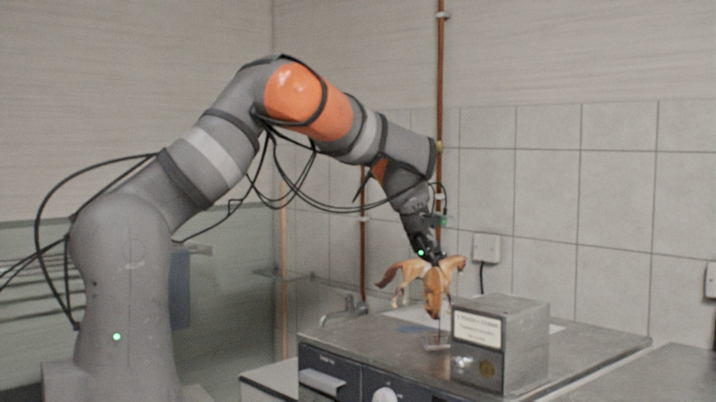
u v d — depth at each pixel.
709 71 1.593
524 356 1.316
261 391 2.272
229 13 2.621
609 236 1.788
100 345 1.173
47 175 2.207
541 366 1.361
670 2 1.645
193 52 2.530
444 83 2.152
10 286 2.156
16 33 2.113
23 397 2.033
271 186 2.816
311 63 2.602
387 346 1.584
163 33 2.443
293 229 2.738
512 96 1.978
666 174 1.672
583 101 1.823
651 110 1.687
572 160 1.848
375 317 1.837
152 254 1.166
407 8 2.241
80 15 2.241
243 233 2.740
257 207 2.777
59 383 1.175
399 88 2.290
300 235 2.708
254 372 2.439
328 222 2.583
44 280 2.225
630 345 1.594
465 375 1.340
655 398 1.272
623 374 1.400
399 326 1.750
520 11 1.940
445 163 2.161
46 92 2.186
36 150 2.179
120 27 2.335
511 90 1.979
